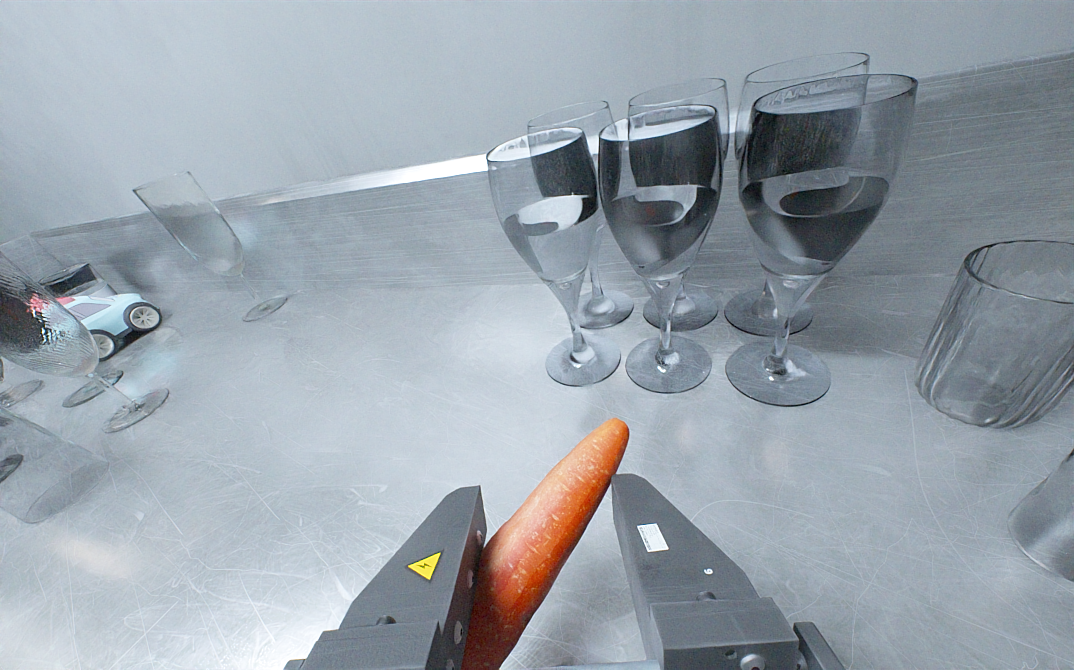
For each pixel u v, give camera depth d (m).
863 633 0.188
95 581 0.313
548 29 0.359
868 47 0.303
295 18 0.422
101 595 0.302
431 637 0.108
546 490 0.174
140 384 0.555
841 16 0.297
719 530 0.238
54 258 0.915
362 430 0.378
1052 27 0.269
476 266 0.532
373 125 0.475
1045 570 0.191
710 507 0.249
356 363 0.471
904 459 0.245
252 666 0.239
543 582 0.162
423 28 0.390
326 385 0.449
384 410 0.393
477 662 0.150
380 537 0.286
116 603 0.293
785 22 0.308
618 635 0.209
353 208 0.534
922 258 0.360
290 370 0.493
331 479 0.339
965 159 0.306
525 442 0.322
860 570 0.207
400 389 0.413
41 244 0.893
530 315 0.465
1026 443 0.236
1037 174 0.299
